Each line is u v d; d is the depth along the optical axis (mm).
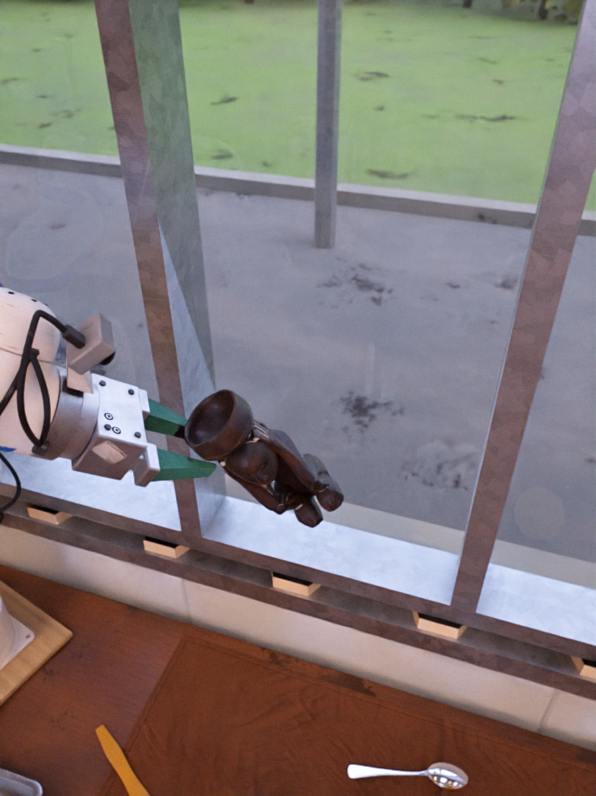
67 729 830
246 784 777
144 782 779
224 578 887
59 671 892
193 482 809
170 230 630
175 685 874
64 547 980
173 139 603
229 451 601
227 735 822
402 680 891
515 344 560
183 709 848
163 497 929
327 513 943
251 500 964
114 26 514
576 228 489
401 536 909
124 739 820
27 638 914
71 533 948
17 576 1015
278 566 854
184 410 740
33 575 1017
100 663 900
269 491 678
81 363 503
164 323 675
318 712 844
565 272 510
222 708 849
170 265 644
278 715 842
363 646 874
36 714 845
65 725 834
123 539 933
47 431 508
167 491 938
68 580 1035
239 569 891
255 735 822
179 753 805
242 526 886
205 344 760
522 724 859
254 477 631
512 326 568
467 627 819
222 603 927
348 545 859
